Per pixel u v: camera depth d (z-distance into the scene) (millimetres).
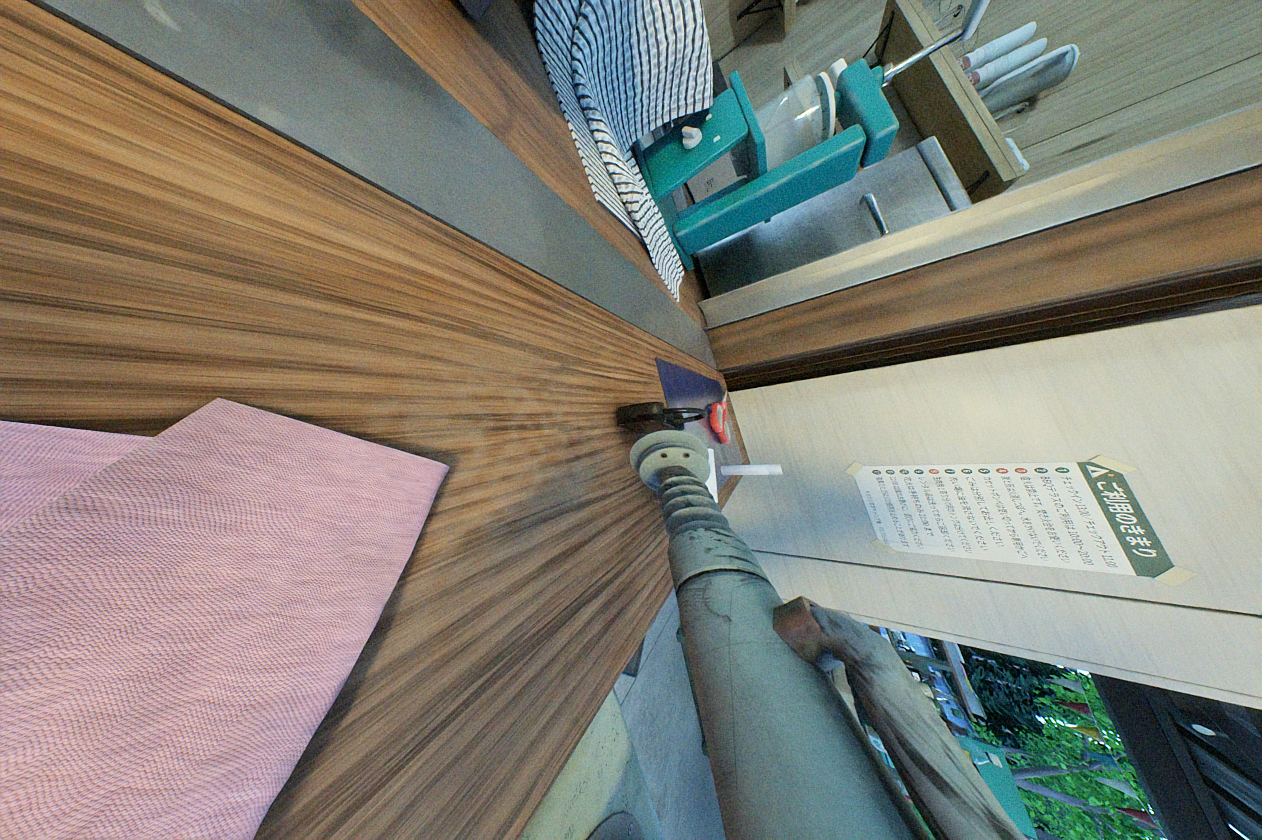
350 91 94
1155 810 2277
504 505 98
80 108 51
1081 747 8069
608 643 119
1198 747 2112
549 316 150
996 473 450
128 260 51
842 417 563
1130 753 2331
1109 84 817
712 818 1517
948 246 421
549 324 148
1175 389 370
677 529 62
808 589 584
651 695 1396
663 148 448
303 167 77
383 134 100
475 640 79
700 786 1510
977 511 460
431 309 96
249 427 55
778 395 628
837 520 561
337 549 59
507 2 227
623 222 310
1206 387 359
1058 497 417
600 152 306
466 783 68
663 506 79
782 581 610
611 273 241
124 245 51
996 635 445
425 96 122
